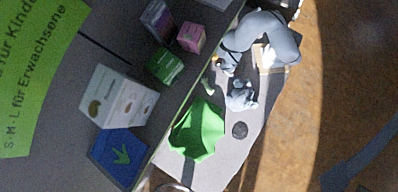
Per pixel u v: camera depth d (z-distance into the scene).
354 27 1.678
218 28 0.516
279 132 1.643
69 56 0.301
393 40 1.503
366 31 1.632
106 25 0.358
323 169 1.473
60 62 0.284
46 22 0.206
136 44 0.510
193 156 0.821
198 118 0.888
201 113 0.885
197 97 0.906
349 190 1.334
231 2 0.527
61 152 0.384
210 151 0.857
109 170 0.464
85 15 0.282
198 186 0.836
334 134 1.523
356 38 1.650
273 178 1.561
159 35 0.434
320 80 1.660
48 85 0.270
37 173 0.300
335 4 1.780
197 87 0.934
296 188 1.492
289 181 1.523
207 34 0.517
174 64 0.427
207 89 0.897
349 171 1.389
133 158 0.461
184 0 0.556
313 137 1.567
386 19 1.576
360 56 1.603
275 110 1.691
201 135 0.870
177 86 0.501
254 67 0.907
